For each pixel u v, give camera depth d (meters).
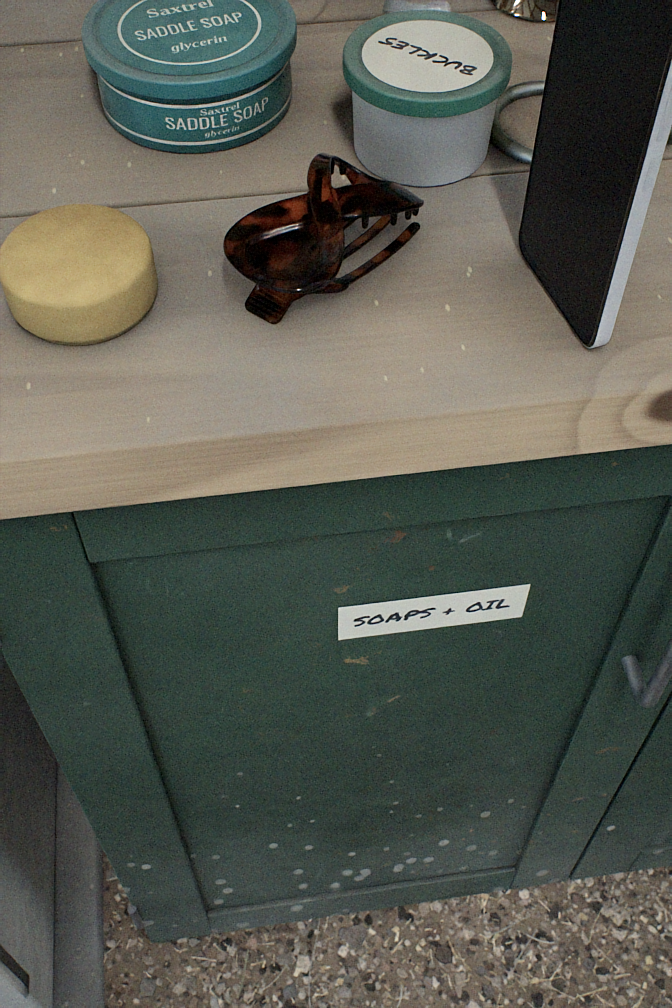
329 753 0.747
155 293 0.467
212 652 0.610
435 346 0.457
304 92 0.573
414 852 0.945
